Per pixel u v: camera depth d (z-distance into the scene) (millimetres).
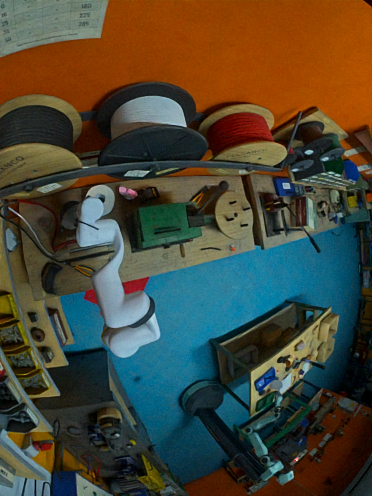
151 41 198
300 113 449
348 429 1868
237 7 109
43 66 165
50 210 833
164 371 1904
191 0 100
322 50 160
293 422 1946
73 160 340
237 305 2278
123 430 887
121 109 358
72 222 712
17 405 373
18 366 607
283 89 361
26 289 968
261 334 2187
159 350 1887
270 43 193
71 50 160
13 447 280
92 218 503
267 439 2649
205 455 2168
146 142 357
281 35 160
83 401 861
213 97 424
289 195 1395
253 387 1355
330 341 1786
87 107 358
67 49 153
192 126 587
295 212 1384
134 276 1025
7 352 572
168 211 835
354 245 4248
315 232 1610
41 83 207
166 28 168
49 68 179
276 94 392
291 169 855
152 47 215
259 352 2222
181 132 338
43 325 1005
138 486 674
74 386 1012
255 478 649
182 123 396
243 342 2097
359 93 258
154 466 948
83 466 688
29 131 236
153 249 1067
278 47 200
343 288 3820
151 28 163
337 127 493
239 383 2348
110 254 975
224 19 144
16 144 224
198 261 1174
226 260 2208
